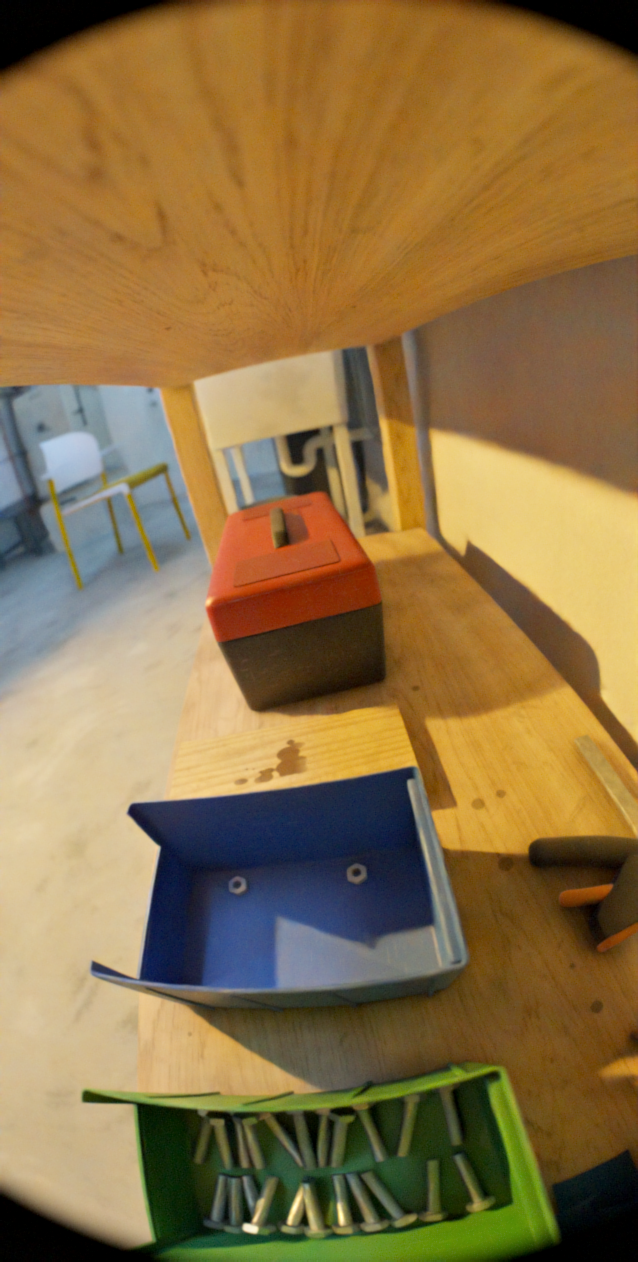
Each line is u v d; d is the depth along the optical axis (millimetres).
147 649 1247
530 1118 116
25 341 167
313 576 458
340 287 272
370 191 107
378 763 419
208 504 922
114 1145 173
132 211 85
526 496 570
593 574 452
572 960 218
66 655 1328
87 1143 162
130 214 86
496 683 510
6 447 2646
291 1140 127
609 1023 161
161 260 140
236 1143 125
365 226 147
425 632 634
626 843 268
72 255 98
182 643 1236
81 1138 167
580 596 493
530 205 110
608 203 87
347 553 488
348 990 167
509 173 83
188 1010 232
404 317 456
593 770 365
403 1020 214
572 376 367
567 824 325
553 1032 173
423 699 513
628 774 347
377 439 1276
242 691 527
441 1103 145
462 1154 100
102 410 2975
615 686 445
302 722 492
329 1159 111
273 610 466
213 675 638
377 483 1692
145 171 62
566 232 135
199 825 308
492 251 187
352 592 471
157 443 3289
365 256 198
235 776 435
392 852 344
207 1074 181
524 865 305
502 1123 82
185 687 1040
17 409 2238
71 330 189
